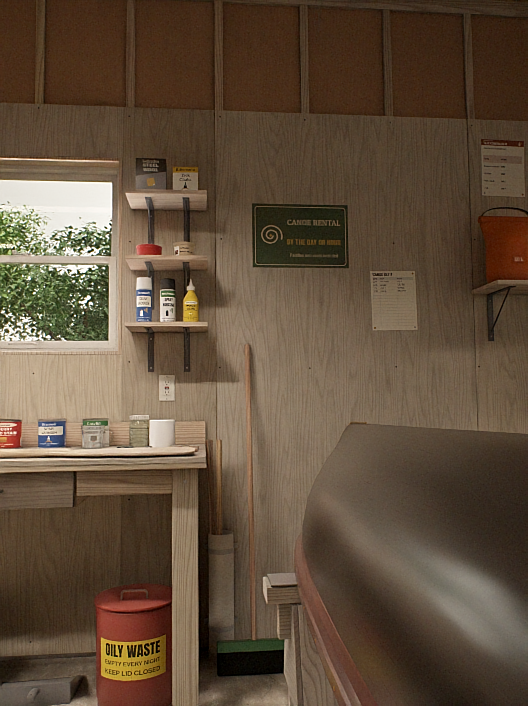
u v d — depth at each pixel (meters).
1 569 2.596
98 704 2.168
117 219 2.828
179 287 2.754
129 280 2.734
